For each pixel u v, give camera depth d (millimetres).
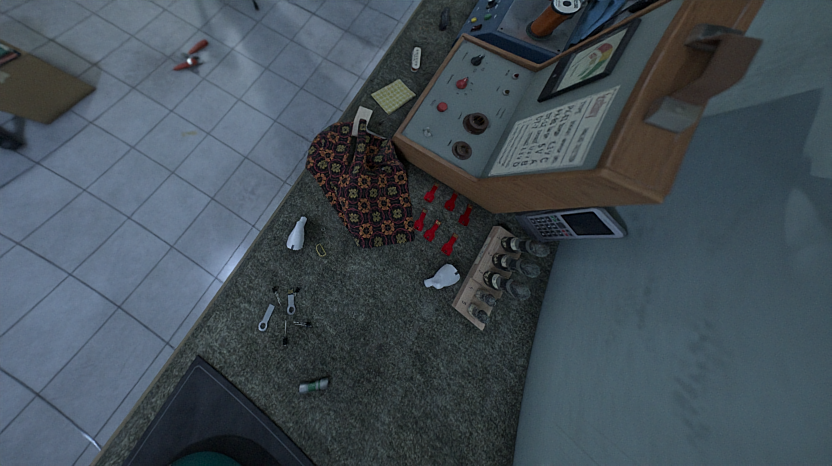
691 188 413
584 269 467
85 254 1242
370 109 630
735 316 325
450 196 561
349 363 458
